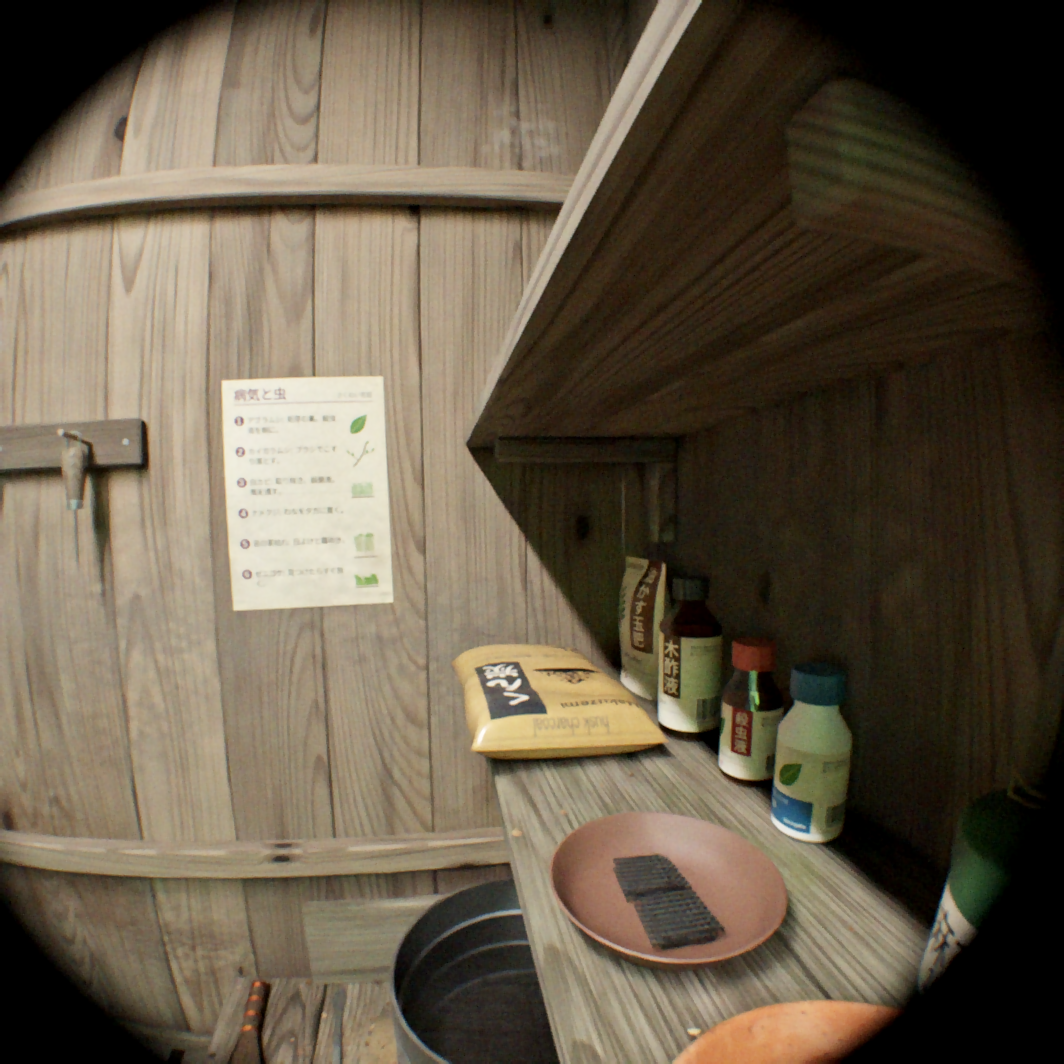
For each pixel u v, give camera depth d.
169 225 0.647
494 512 0.726
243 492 0.680
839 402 0.377
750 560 0.503
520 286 0.712
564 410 0.462
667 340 0.271
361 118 0.670
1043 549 0.229
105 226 0.634
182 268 0.653
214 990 0.712
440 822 0.741
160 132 0.635
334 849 0.695
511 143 0.699
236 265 0.662
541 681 0.543
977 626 0.270
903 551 0.324
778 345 0.275
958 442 0.280
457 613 0.727
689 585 0.502
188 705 0.687
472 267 0.703
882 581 0.343
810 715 0.333
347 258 0.681
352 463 0.695
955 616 0.285
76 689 0.665
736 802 0.389
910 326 0.233
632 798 0.404
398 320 0.694
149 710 0.680
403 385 0.700
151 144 0.634
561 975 0.238
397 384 0.699
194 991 0.708
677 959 0.218
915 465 0.312
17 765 0.657
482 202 0.683
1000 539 0.255
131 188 0.608
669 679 0.507
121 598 0.668
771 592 0.470
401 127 0.678
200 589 0.681
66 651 0.660
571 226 0.170
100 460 0.637
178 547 0.674
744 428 0.506
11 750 0.655
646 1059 0.189
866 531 0.357
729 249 0.170
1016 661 0.244
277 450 0.682
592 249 0.173
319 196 0.650
